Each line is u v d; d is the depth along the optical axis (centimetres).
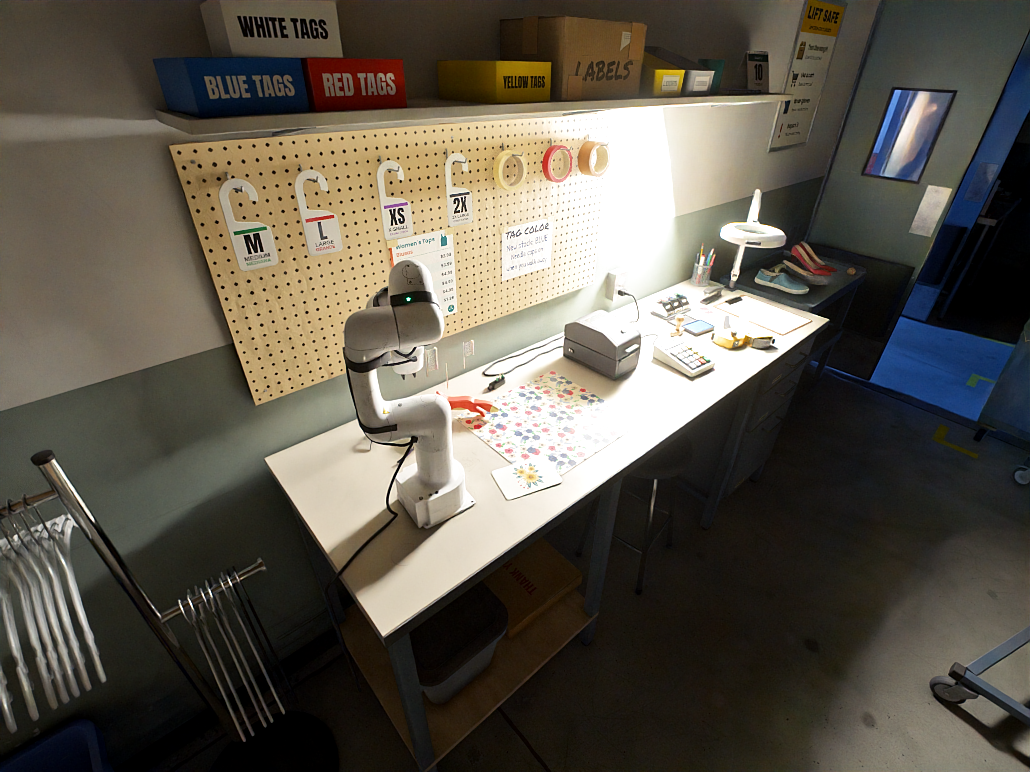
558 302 177.4
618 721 155.6
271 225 101.4
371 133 107.0
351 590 93.6
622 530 220.3
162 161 87.0
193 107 70.9
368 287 122.2
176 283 96.4
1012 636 179.8
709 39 171.9
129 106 80.9
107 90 78.3
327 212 103.7
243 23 69.6
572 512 114.4
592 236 171.0
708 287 208.9
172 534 117.3
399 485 108.1
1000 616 186.6
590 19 106.8
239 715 154.8
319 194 105.2
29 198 77.5
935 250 378.9
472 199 131.7
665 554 209.8
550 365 164.3
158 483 110.1
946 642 178.0
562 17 102.7
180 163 86.9
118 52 77.3
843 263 271.8
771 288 243.6
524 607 162.3
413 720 112.3
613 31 112.8
